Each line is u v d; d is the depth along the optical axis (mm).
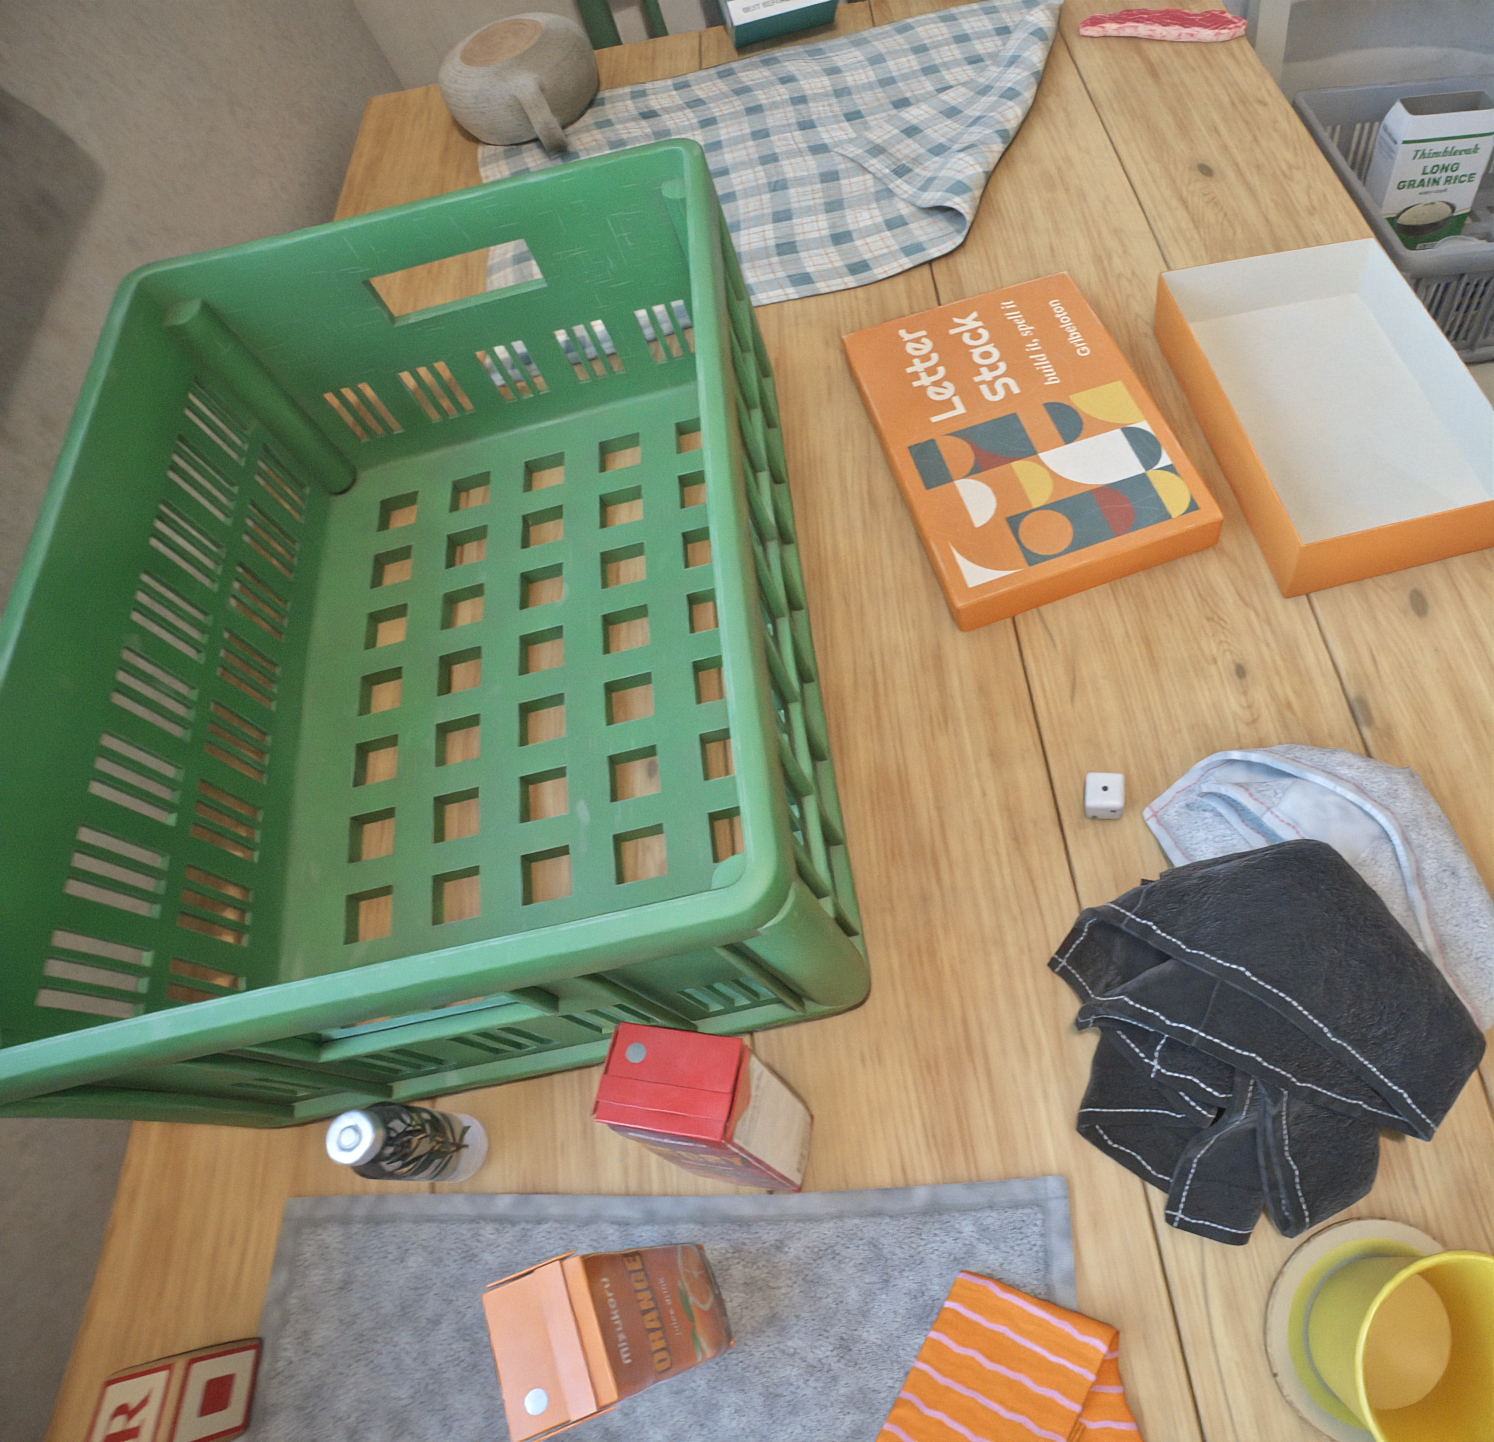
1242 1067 357
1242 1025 361
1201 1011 366
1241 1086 367
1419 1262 293
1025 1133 413
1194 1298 381
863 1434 357
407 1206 397
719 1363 369
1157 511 526
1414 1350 355
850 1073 426
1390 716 495
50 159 510
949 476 540
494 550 544
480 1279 383
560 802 486
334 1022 291
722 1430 358
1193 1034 363
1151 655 514
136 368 421
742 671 321
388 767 498
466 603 543
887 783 487
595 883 454
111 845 467
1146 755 490
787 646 426
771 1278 384
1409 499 552
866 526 556
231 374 476
